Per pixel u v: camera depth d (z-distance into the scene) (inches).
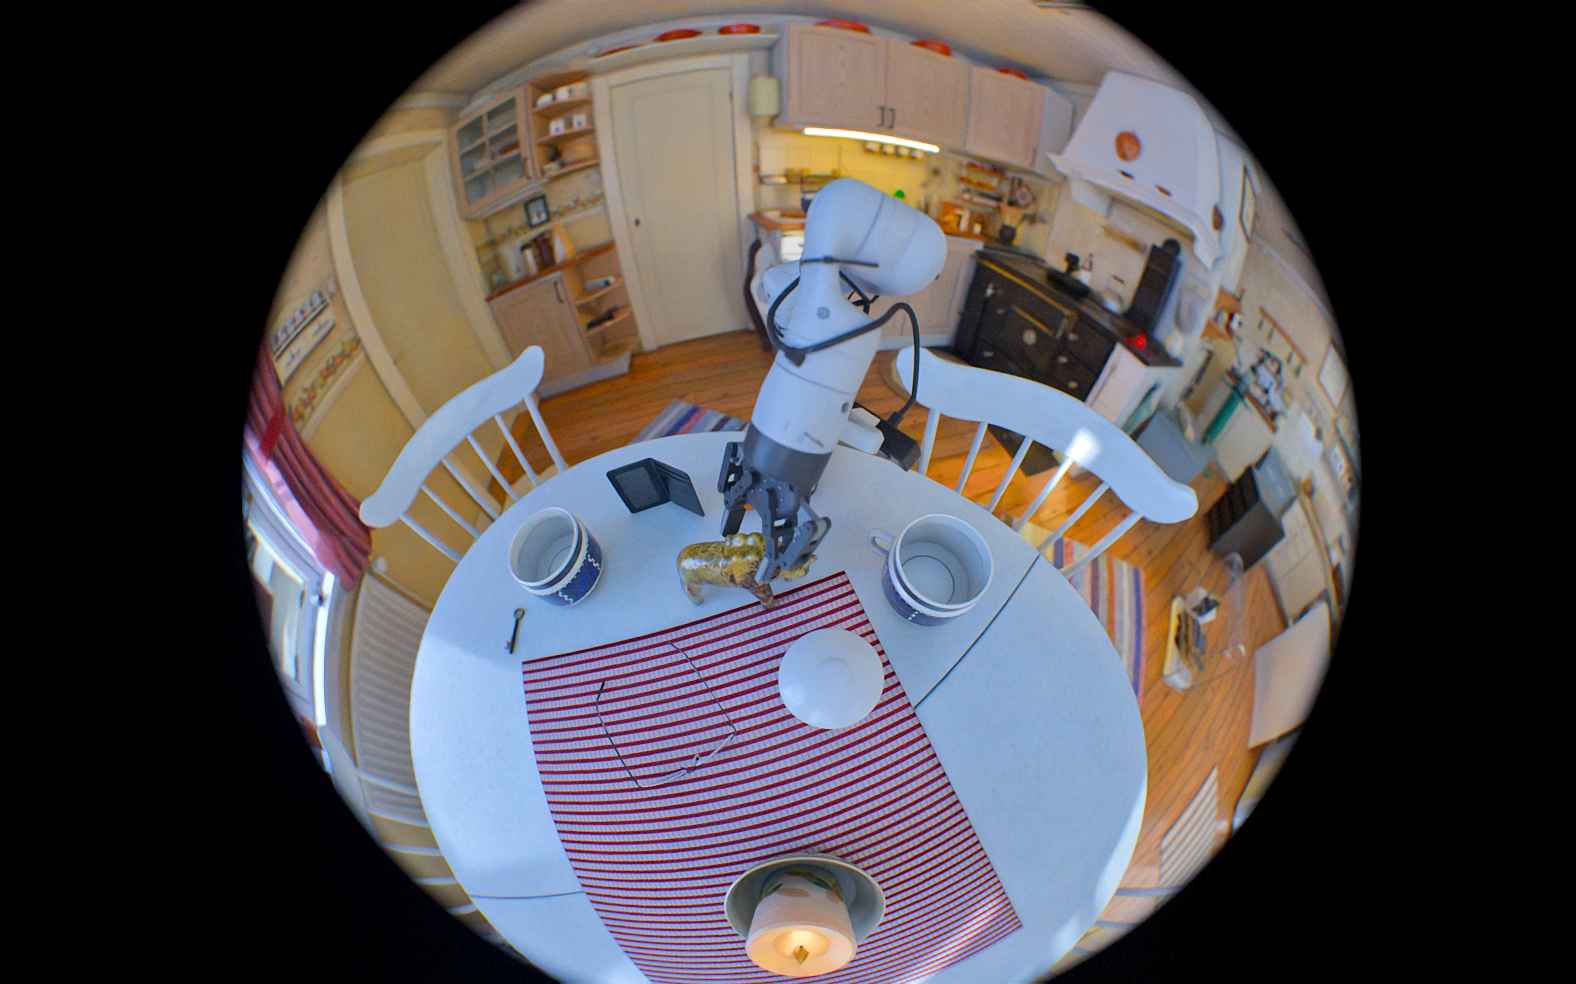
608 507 20.27
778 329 21.50
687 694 13.52
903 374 20.33
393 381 24.41
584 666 13.80
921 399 21.12
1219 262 19.24
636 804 9.65
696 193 60.66
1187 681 27.13
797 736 12.49
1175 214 17.71
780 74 35.22
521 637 14.27
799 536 10.88
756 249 64.52
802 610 16.37
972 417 20.65
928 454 23.88
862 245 7.33
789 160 59.02
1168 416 44.85
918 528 16.45
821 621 16.00
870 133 48.74
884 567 15.79
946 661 14.50
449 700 10.40
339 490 12.51
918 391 20.82
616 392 77.54
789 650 12.77
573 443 66.19
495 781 8.21
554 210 49.80
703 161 54.45
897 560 14.00
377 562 17.65
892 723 12.70
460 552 39.40
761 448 10.26
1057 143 38.94
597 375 80.65
